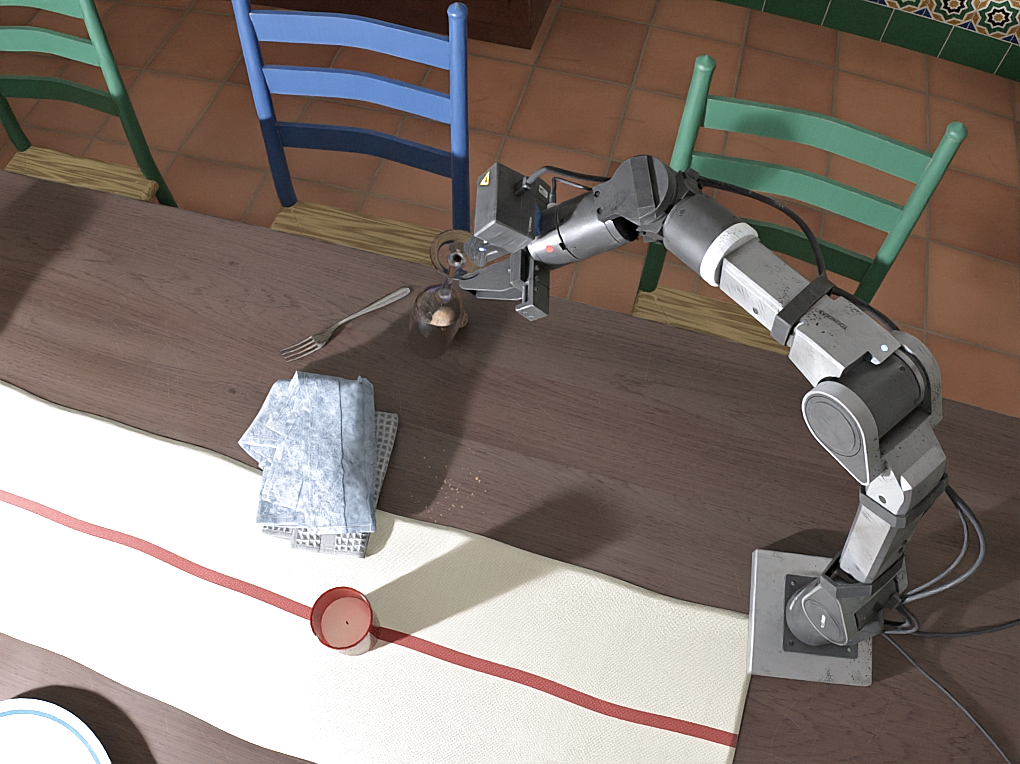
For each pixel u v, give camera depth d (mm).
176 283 1112
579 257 747
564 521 960
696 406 1027
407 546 945
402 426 1015
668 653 890
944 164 1052
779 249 1322
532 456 997
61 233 1156
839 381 576
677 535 952
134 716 853
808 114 1095
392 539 949
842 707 860
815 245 647
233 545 944
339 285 1109
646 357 1059
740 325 1429
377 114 2262
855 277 1297
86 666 876
